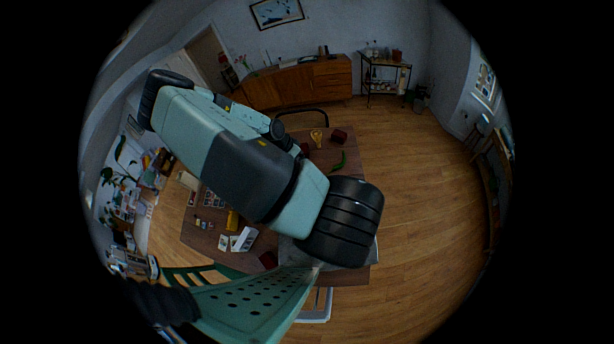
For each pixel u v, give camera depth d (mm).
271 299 96
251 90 1786
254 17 1019
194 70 1693
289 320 57
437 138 1234
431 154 1172
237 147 116
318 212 154
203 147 117
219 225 644
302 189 137
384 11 671
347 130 765
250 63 1725
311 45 1455
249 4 816
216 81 3518
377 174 1297
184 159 124
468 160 851
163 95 102
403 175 1193
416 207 977
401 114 1622
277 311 68
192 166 125
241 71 1841
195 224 683
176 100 106
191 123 111
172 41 935
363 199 147
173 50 1113
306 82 1634
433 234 752
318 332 547
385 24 868
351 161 654
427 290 426
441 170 1026
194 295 59
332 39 1327
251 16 1008
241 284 131
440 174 1011
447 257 513
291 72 1515
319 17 1041
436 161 1104
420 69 1263
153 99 102
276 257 500
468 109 636
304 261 279
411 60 1208
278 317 57
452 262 430
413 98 1593
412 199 1034
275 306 80
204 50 2499
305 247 139
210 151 117
